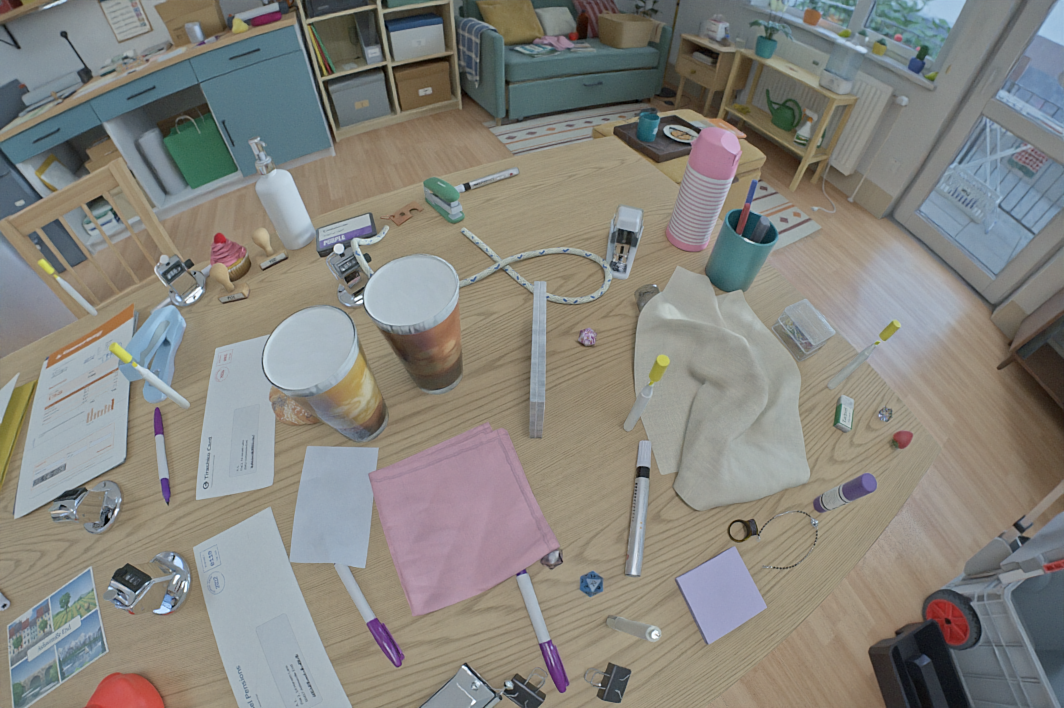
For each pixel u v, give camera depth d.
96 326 0.487
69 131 1.232
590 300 0.532
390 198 0.680
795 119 2.180
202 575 0.298
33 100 1.194
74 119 1.216
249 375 0.449
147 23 1.449
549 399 0.448
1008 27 1.064
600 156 0.781
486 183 0.697
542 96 2.315
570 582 0.329
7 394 0.366
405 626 0.297
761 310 0.537
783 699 0.703
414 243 0.604
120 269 1.614
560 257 0.589
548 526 0.349
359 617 0.298
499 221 0.639
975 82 1.311
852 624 0.799
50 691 0.193
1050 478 0.979
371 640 0.287
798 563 0.329
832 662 0.744
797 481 0.373
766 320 0.526
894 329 0.348
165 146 1.711
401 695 0.259
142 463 0.362
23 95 1.226
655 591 0.322
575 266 0.578
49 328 0.880
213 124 1.733
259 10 1.558
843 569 0.319
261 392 0.435
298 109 1.882
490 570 0.326
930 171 1.697
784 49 2.009
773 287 0.567
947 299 1.609
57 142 1.223
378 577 0.323
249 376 0.448
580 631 0.301
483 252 0.593
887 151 1.806
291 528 0.343
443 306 0.337
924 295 1.617
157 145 1.653
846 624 0.802
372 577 0.322
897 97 1.566
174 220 1.866
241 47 1.491
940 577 0.837
